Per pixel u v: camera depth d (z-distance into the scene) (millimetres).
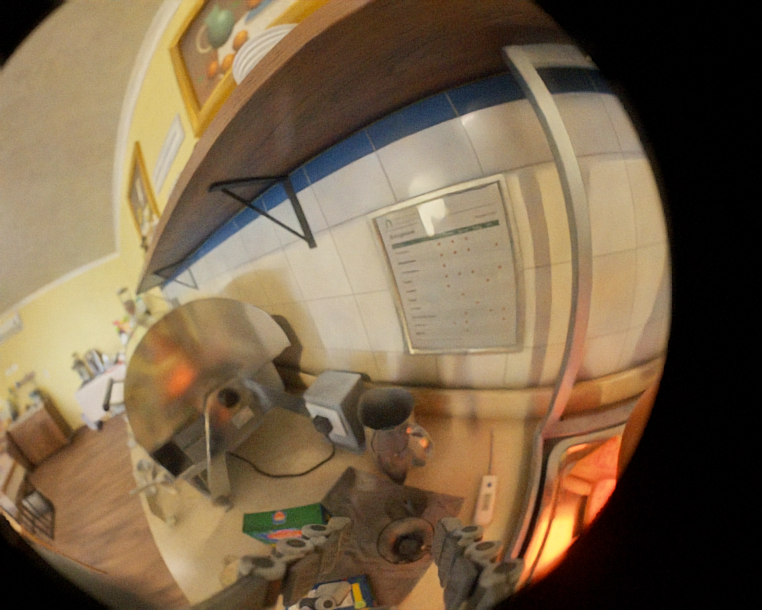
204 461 372
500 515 121
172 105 603
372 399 378
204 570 165
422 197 289
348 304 489
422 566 112
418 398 424
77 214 1564
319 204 428
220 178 315
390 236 360
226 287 831
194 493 392
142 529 716
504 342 281
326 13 75
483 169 219
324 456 434
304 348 669
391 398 368
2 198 490
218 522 299
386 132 284
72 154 857
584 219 87
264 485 394
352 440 411
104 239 2608
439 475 269
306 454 458
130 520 776
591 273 94
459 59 114
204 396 403
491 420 307
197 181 285
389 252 373
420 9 54
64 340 2558
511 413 274
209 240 771
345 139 332
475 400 328
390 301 417
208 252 813
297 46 104
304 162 399
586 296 104
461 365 359
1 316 1484
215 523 296
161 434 324
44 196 939
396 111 261
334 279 486
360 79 163
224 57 368
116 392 2666
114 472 1355
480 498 170
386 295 418
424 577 89
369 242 396
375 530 218
